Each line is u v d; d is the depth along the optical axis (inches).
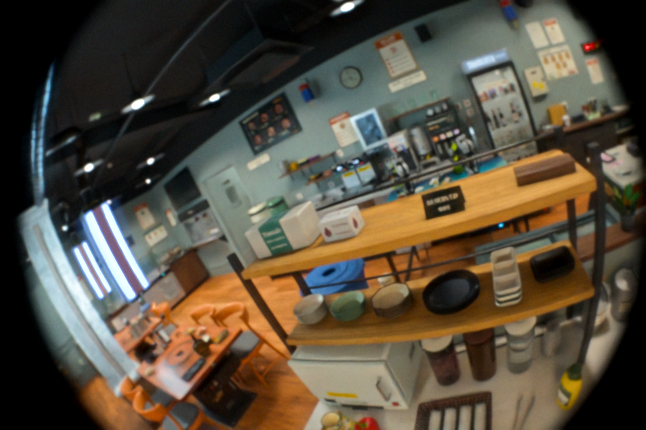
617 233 22.18
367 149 140.68
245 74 102.98
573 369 15.63
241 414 79.85
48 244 65.37
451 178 103.29
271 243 31.92
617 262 21.97
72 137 53.21
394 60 126.72
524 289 23.04
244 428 72.83
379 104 139.94
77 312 70.77
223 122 181.12
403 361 31.21
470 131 118.02
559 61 89.96
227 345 76.63
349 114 148.23
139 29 58.61
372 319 31.74
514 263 24.61
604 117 78.68
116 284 68.72
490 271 28.65
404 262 135.75
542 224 101.01
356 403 32.65
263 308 33.81
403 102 134.81
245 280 32.76
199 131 192.75
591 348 20.26
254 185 192.65
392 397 28.91
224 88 103.44
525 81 104.20
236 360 79.39
